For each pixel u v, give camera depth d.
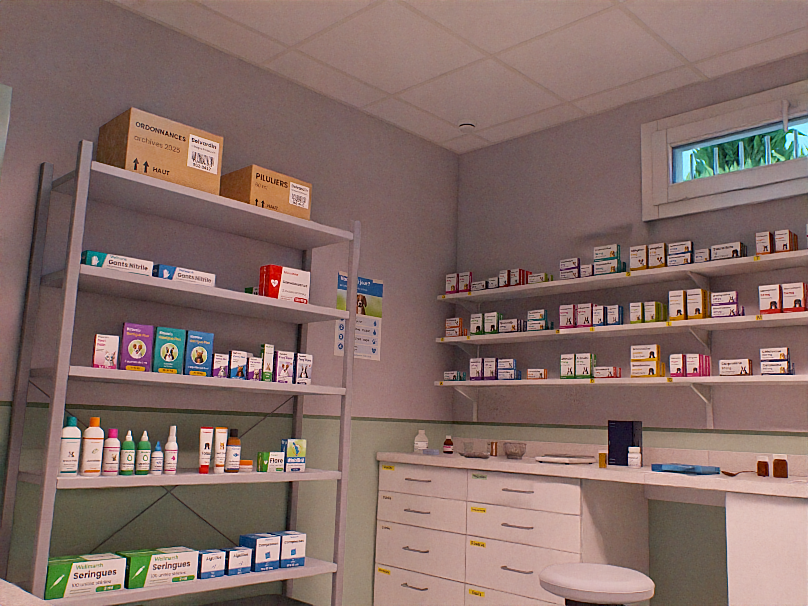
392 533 3.506
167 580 2.490
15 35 2.597
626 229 3.495
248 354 2.940
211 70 3.159
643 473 2.662
